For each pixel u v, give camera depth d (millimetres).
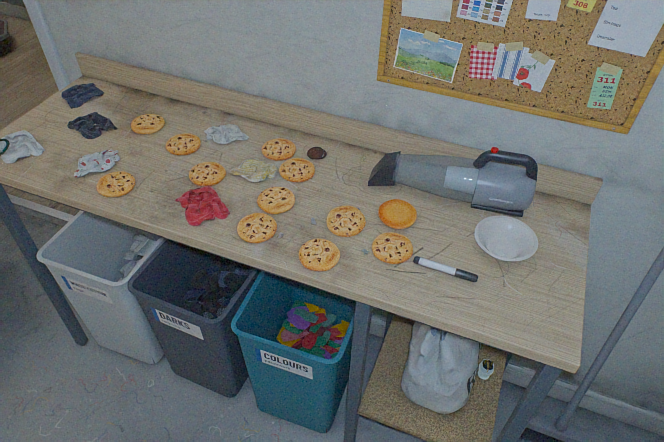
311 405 1594
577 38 1039
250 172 1314
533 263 1129
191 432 1725
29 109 3011
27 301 2079
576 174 1232
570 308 1048
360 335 1198
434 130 1310
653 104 1077
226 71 1435
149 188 1274
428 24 1130
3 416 1754
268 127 1462
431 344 1308
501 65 1128
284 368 1476
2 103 3048
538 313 1038
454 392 1362
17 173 1303
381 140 1369
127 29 1469
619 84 1067
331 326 1907
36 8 1527
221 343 1537
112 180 1275
